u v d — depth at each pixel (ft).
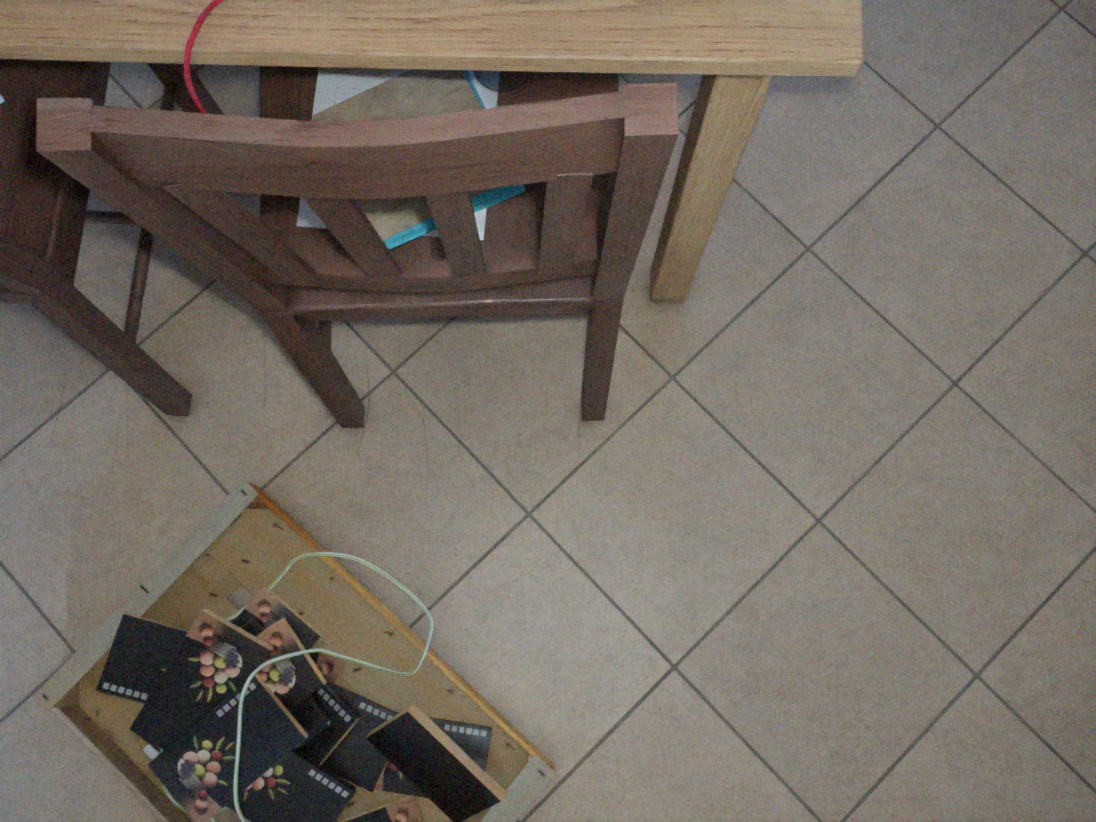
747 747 4.637
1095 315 5.101
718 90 3.149
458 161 2.140
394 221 3.622
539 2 2.738
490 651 4.739
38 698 4.446
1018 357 5.053
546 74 3.765
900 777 4.605
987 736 4.644
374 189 2.236
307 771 4.291
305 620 4.524
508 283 3.279
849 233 5.208
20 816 4.588
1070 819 4.563
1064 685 4.694
